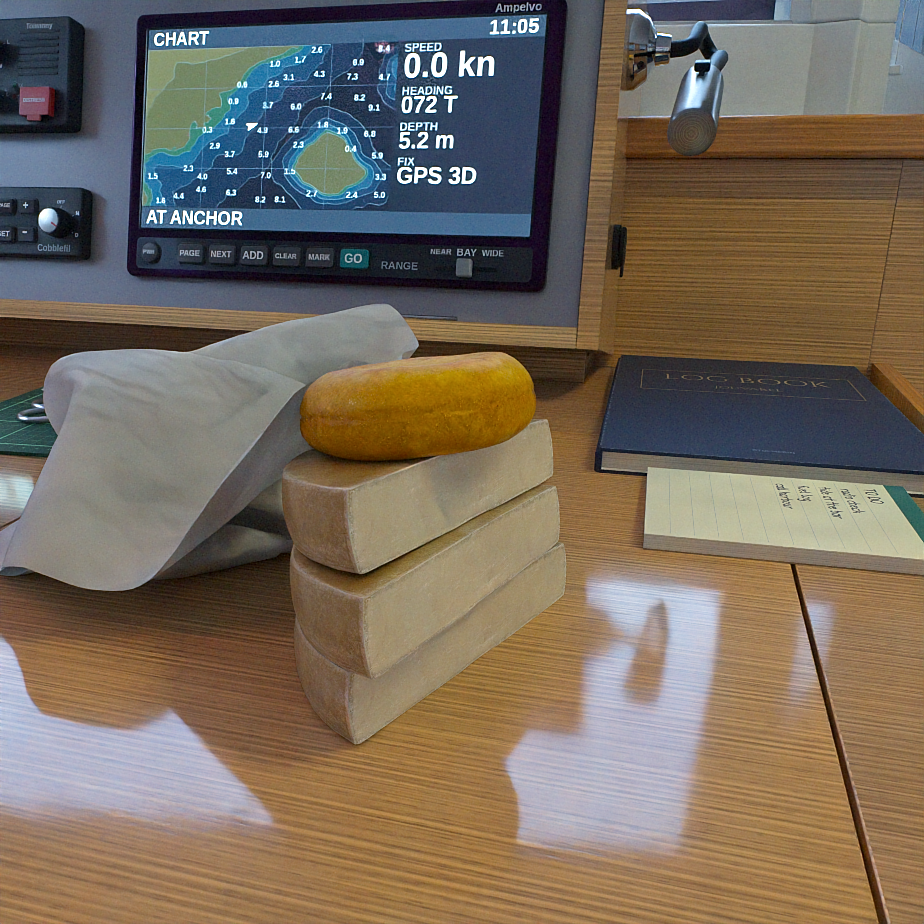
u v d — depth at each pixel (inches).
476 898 8.67
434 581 11.13
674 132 20.89
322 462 11.87
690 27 34.82
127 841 9.38
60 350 35.14
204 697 11.96
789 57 34.88
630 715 11.62
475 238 26.51
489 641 13.09
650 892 8.75
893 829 9.62
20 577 15.46
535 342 26.51
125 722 11.41
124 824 9.62
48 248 30.21
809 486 19.25
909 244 28.79
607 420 23.22
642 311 31.81
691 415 23.76
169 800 10.00
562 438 23.82
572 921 8.41
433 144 26.62
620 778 10.41
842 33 33.87
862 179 28.52
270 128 27.94
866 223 28.92
